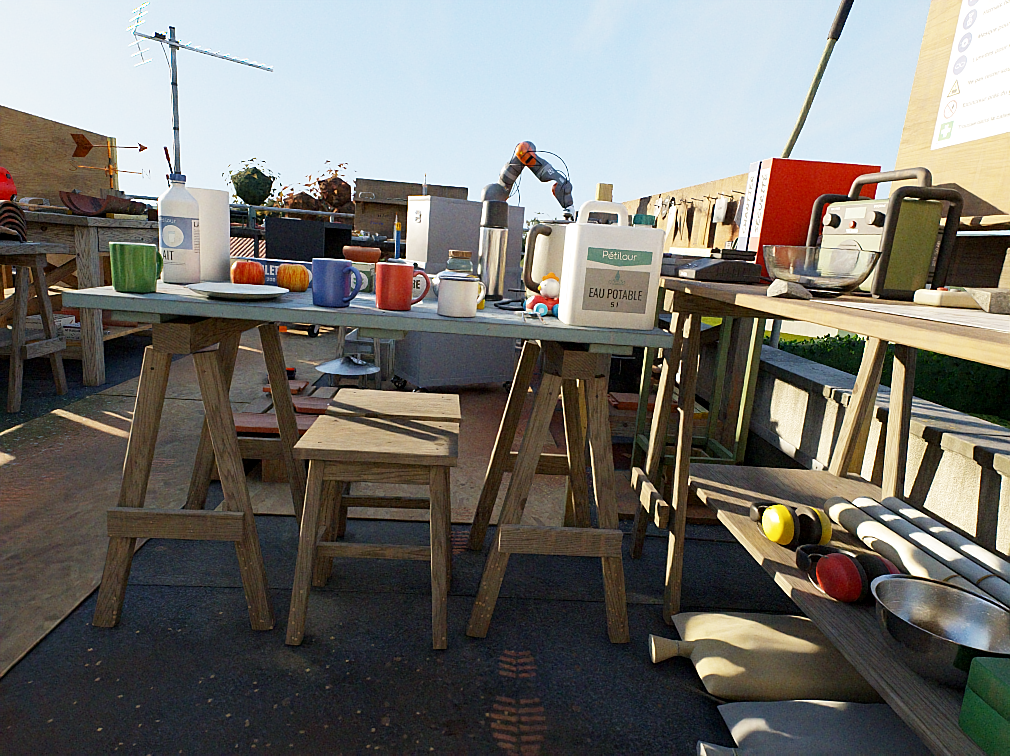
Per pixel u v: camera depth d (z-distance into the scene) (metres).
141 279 1.282
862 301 1.173
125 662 1.324
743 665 1.340
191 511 1.359
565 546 1.408
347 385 3.451
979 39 1.556
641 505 1.855
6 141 3.656
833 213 1.439
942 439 1.673
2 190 3.284
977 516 1.573
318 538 1.522
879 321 0.763
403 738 1.173
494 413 3.362
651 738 1.222
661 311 2.608
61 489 2.080
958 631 1.030
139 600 1.533
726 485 1.695
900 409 1.600
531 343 1.774
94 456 2.370
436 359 3.494
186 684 1.272
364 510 2.078
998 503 1.518
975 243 1.523
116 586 1.412
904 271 1.302
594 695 1.323
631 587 1.752
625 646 1.492
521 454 1.396
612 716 1.269
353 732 1.180
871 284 1.317
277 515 2.020
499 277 1.726
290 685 1.286
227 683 1.281
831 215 1.424
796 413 2.396
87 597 1.533
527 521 2.088
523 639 1.486
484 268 1.717
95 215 3.383
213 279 1.667
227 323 1.473
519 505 1.420
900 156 1.793
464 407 3.435
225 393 1.349
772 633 1.427
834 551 1.287
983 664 0.843
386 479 1.374
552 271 1.563
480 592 1.458
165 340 1.274
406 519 2.037
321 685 1.292
